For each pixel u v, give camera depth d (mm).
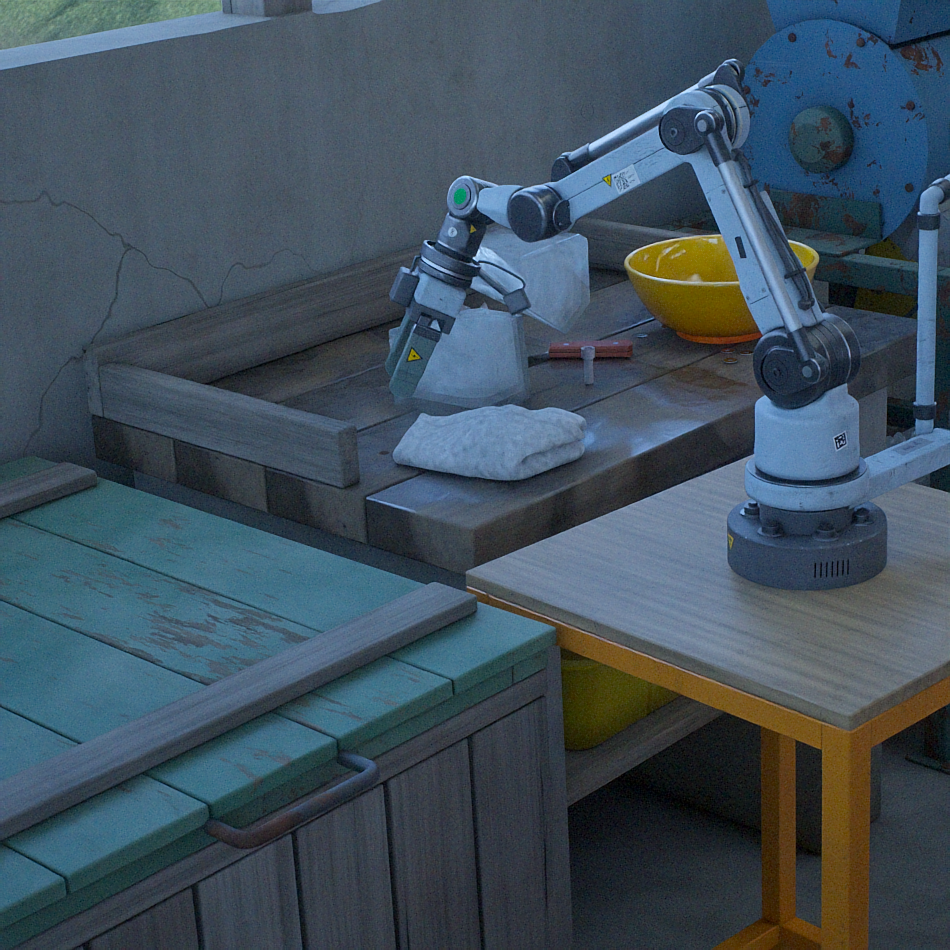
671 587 2054
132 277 2725
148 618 2074
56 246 2627
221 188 2806
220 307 2759
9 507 2359
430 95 3058
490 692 1964
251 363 2797
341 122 2941
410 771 1911
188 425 2511
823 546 2013
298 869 1834
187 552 2232
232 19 2818
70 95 2598
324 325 2881
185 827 1698
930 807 3117
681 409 2544
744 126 2023
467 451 2349
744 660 1891
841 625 1950
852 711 1786
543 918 2106
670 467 2451
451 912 1996
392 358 2372
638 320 2916
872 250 3662
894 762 3253
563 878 2543
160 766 1778
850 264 3083
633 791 3212
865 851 1843
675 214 3538
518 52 3176
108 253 2689
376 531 2324
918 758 3248
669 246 2915
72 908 1640
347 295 2902
